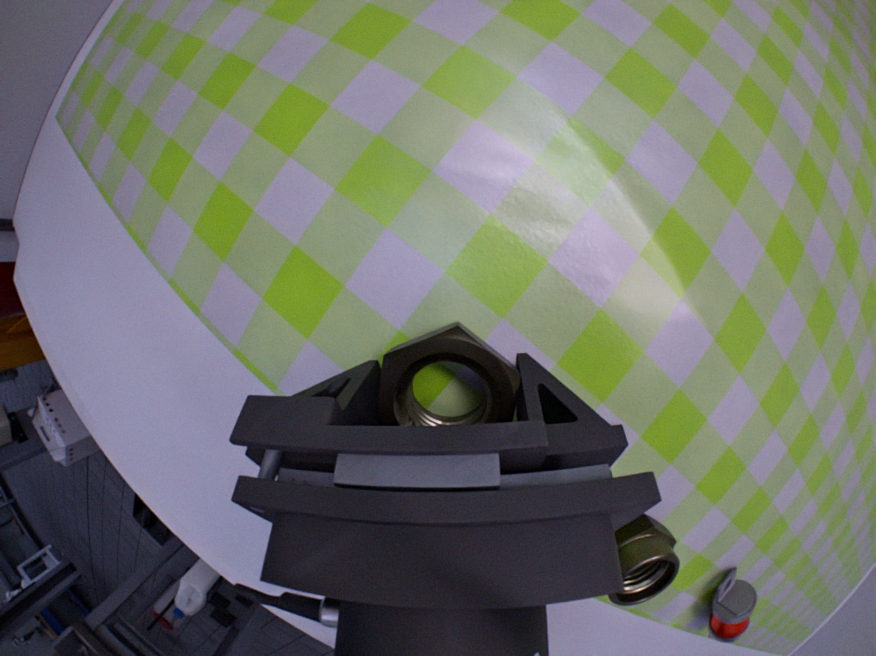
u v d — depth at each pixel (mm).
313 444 75
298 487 66
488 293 141
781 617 159
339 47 130
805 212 117
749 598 124
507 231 137
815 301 124
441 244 140
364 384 112
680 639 167
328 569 55
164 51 134
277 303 150
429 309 144
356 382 110
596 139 128
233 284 150
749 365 134
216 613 1031
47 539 1737
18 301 409
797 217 119
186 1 127
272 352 153
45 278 170
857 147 99
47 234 164
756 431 138
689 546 151
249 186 143
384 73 131
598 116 126
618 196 131
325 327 149
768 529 145
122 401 172
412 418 123
